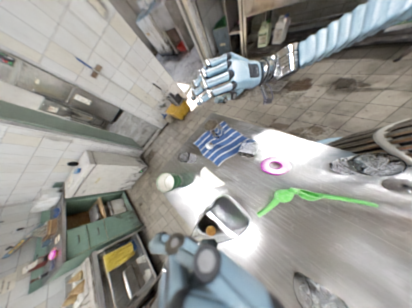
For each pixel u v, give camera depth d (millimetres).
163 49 2746
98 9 857
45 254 1179
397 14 157
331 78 1021
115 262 1090
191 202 500
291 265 298
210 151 522
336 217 282
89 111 2893
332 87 999
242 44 1305
